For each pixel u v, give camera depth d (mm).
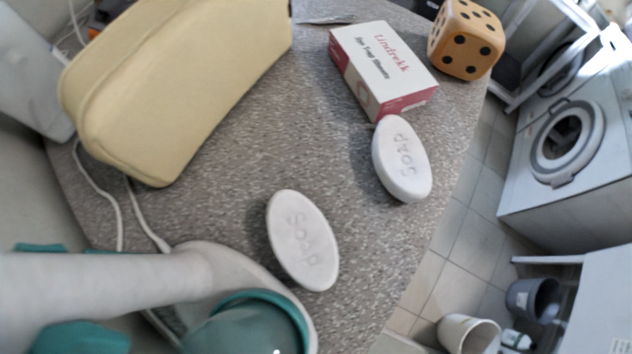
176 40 132
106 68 108
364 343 181
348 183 235
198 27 143
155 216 197
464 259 1101
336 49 266
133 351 118
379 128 228
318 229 191
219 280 172
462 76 298
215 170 224
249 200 218
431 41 300
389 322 958
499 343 713
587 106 708
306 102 264
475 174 1288
